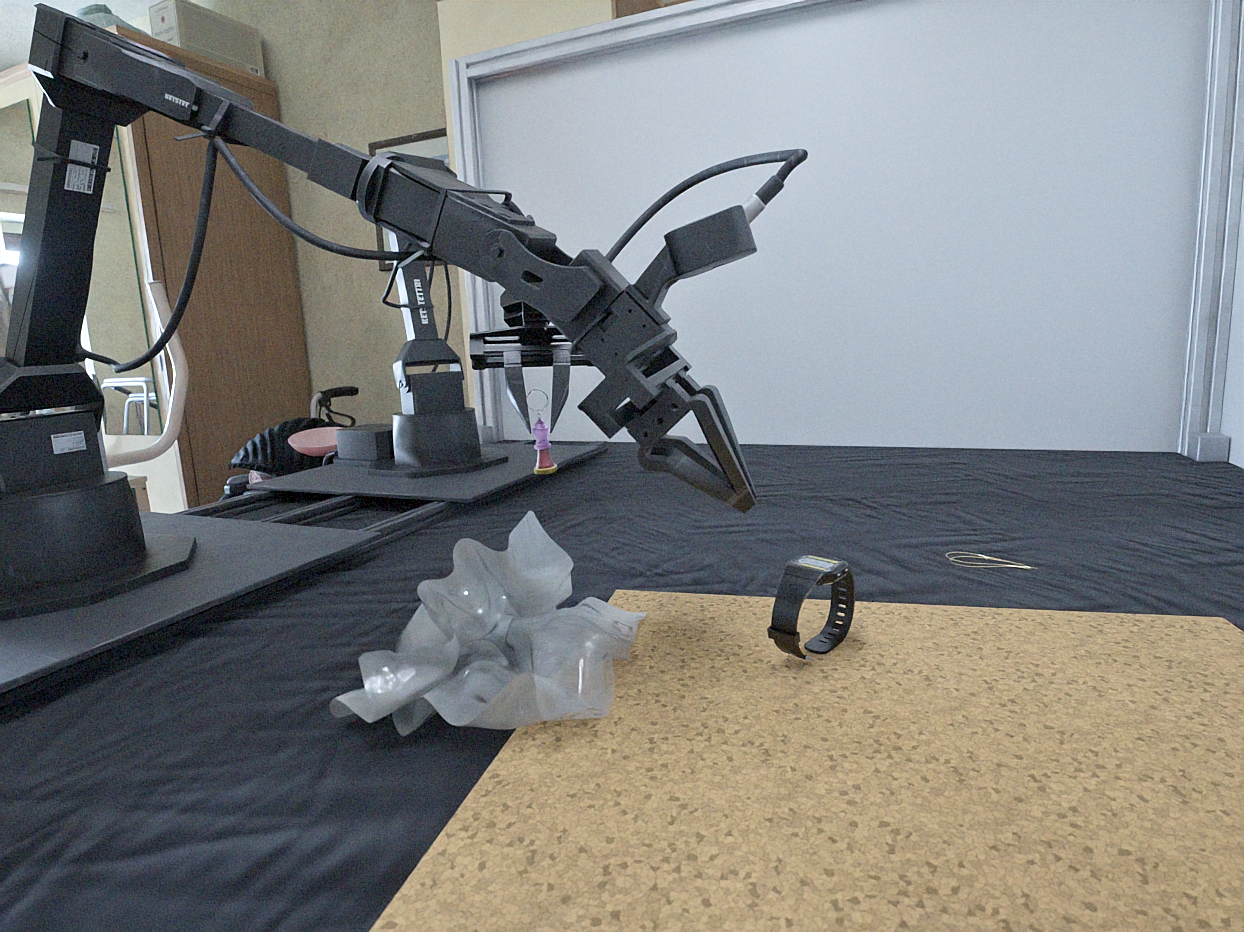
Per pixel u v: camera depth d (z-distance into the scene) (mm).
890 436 1160
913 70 1050
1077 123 982
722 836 276
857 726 348
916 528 691
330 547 628
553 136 1297
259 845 285
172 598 511
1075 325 1028
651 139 1226
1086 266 1009
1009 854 257
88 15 2227
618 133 1247
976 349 1086
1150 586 513
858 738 338
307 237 426
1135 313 996
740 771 317
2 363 509
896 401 1147
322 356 2512
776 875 254
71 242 508
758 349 1220
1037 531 662
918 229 1088
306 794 317
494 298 1409
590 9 1358
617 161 1257
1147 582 521
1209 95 906
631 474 1031
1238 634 422
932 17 1027
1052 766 308
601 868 262
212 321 2175
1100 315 1013
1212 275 921
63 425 560
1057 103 987
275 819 301
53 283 508
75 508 529
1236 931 217
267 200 427
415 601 556
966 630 450
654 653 440
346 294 2415
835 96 1099
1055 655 410
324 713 389
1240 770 296
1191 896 232
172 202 2041
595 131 1263
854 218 1121
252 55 2292
